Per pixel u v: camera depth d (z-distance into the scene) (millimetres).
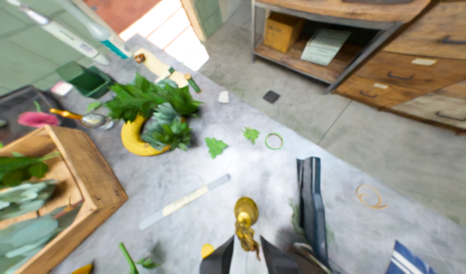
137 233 333
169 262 298
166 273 293
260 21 1924
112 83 548
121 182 393
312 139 1176
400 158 1023
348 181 289
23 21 1037
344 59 1184
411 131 1076
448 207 911
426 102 938
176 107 348
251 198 310
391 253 247
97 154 431
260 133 367
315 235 211
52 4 1058
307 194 244
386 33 771
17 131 535
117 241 336
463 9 660
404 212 262
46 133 415
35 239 307
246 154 352
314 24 1298
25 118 471
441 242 247
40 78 1188
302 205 275
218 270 135
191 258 292
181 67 539
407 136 1068
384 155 1043
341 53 1212
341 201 279
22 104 586
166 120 342
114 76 591
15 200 335
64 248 319
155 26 2400
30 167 409
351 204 275
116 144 450
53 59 1169
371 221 263
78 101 563
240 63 1705
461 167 969
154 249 313
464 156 988
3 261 304
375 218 263
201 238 301
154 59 589
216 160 362
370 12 747
